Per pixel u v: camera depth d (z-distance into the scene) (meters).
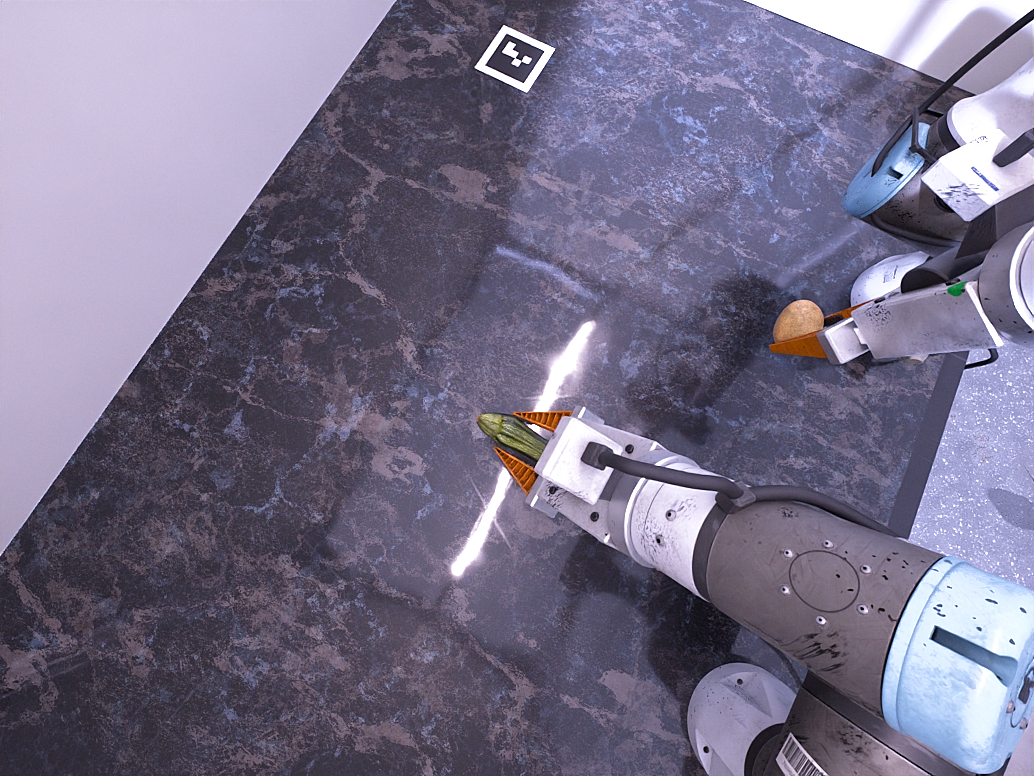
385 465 0.525
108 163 0.418
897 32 0.611
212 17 0.441
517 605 0.495
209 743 0.467
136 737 0.468
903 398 0.543
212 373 0.547
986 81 0.612
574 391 0.544
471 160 0.607
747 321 0.562
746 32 0.651
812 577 0.159
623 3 0.661
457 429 0.534
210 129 0.493
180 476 0.522
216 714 0.473
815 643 0.155
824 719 0.198
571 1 0.661
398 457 0.527
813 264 0.578
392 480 0.522
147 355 0.551
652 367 0.550
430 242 0.583
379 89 0.629
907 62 0.635
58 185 0.391
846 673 0.148
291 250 0.580
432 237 0.584
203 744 0.467
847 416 0.539
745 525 0.187
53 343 0.448
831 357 0.319
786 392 0.544
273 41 0.512
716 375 0.548
